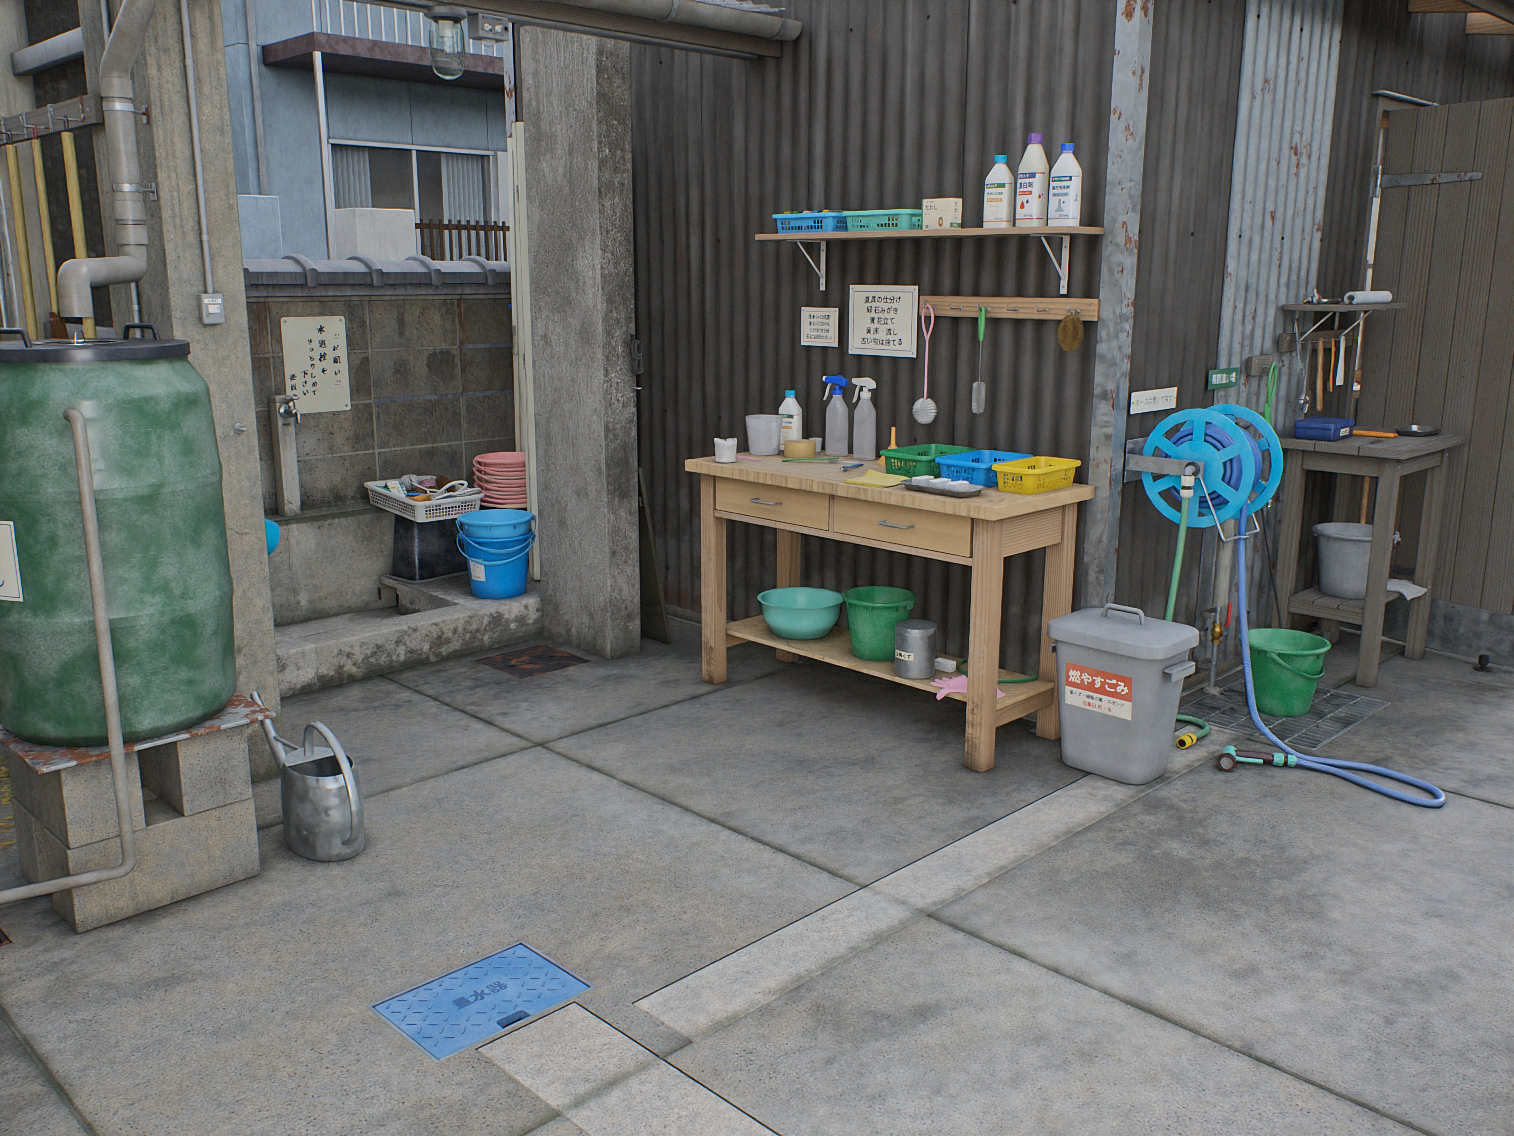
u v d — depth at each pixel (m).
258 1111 2.097
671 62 4.627
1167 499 3.894
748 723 3.907
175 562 2.624
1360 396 4.751
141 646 2.599
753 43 4.136
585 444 4.457
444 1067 2.214
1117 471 3.633
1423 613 4.519
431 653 4.505
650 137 4.751
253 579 3.355
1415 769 3.554
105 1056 2.244
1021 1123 2.071
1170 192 3.633
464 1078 2.184
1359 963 2.553
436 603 4.843
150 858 2.735
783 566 4.454
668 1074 2.196
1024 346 3.751
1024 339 3.747
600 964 2.545
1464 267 4.382
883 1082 2.175
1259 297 4.121
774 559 4.657
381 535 5.138
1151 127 3.498
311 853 2.986
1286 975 2.509
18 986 2.463
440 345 5.308
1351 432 4.332
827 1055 2.250
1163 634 3.358
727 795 3.369
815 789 3.409
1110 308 3.527
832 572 4.452
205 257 3.123
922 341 4.012
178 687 2.671
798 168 4.261
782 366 4.460
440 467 5.401
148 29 2.966
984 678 3.463
